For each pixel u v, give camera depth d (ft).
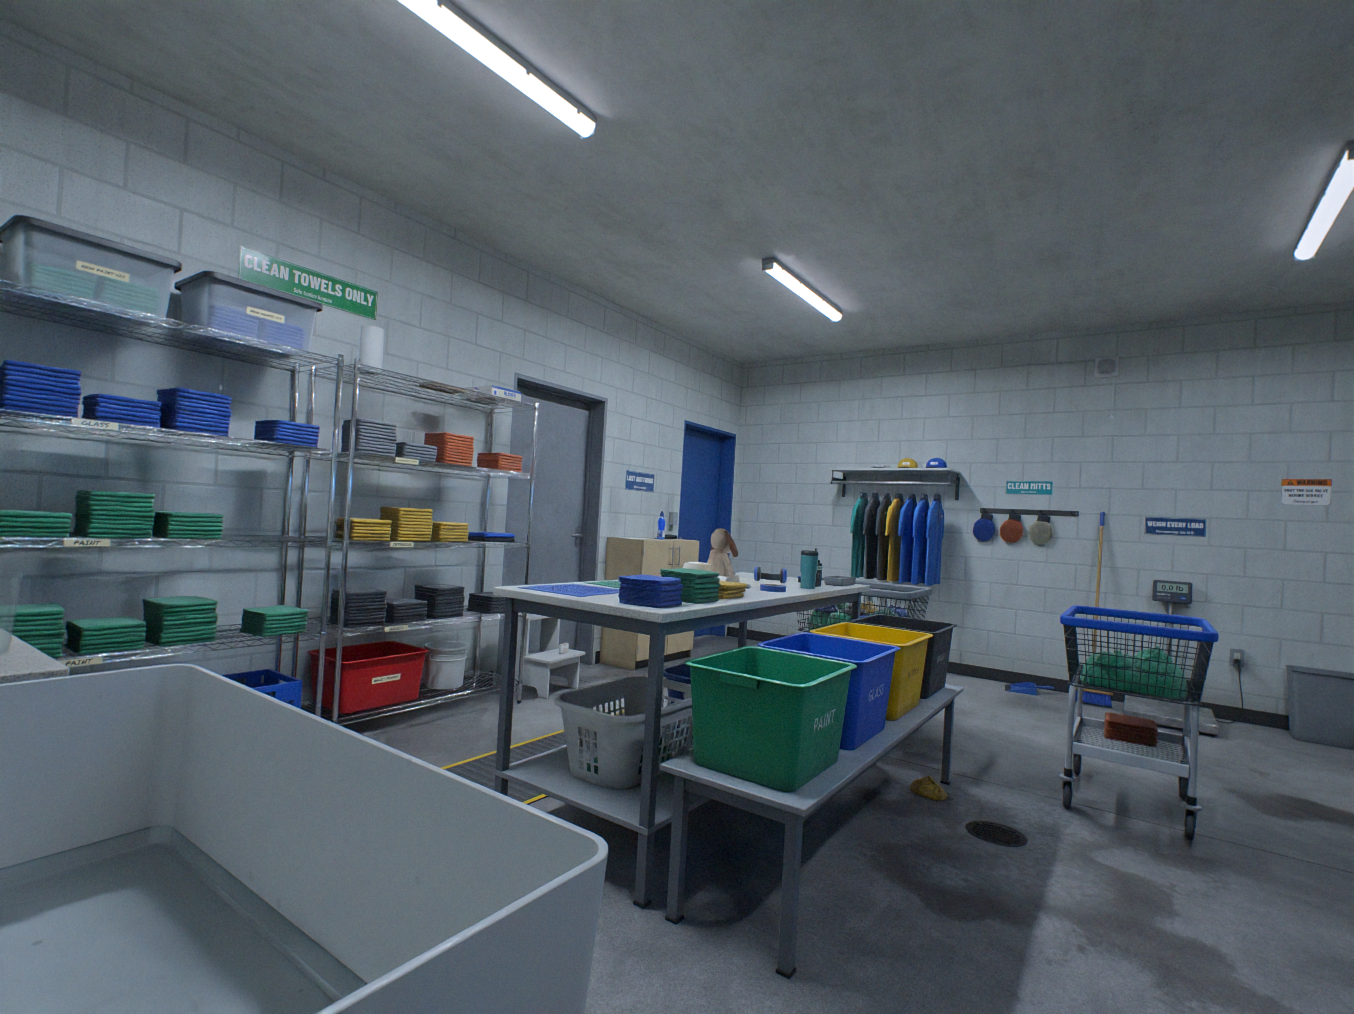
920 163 10.208
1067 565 17.509
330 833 2.629
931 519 17.838
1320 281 13.705
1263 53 7.569
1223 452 15.783
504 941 1.509
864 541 19.795
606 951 5.964
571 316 16.392
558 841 1.958
